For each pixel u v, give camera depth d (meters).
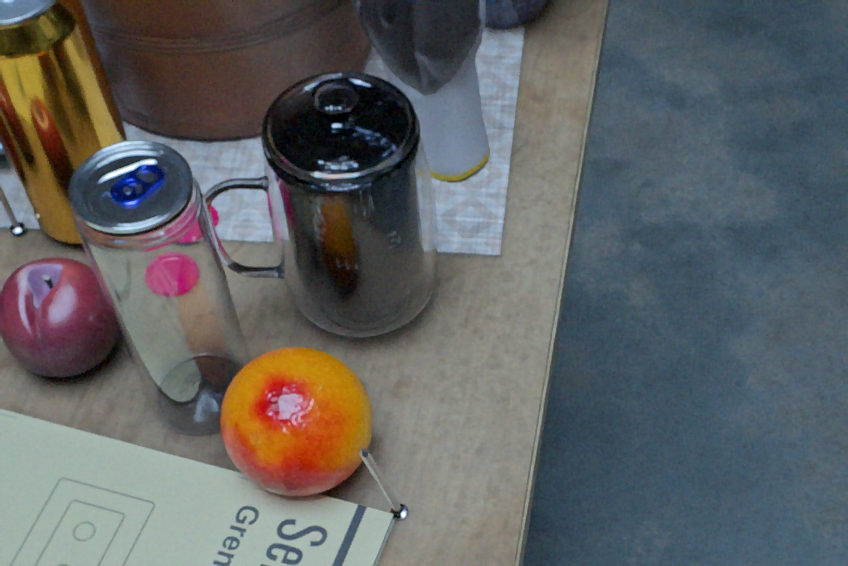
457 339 0.724
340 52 0.783
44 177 0.702
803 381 1.699
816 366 1.711
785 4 2.087
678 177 1.888
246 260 0.754
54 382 0.708
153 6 0.697
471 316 0.732
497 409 0.699
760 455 1.639
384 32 0.712
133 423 0.694
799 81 1.993
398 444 0.688
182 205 0.563
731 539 1.576
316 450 0.620
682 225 1.839
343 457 0.631
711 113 1.956
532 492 0.693
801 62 2.016
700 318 1.753
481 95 0.822
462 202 0.774
